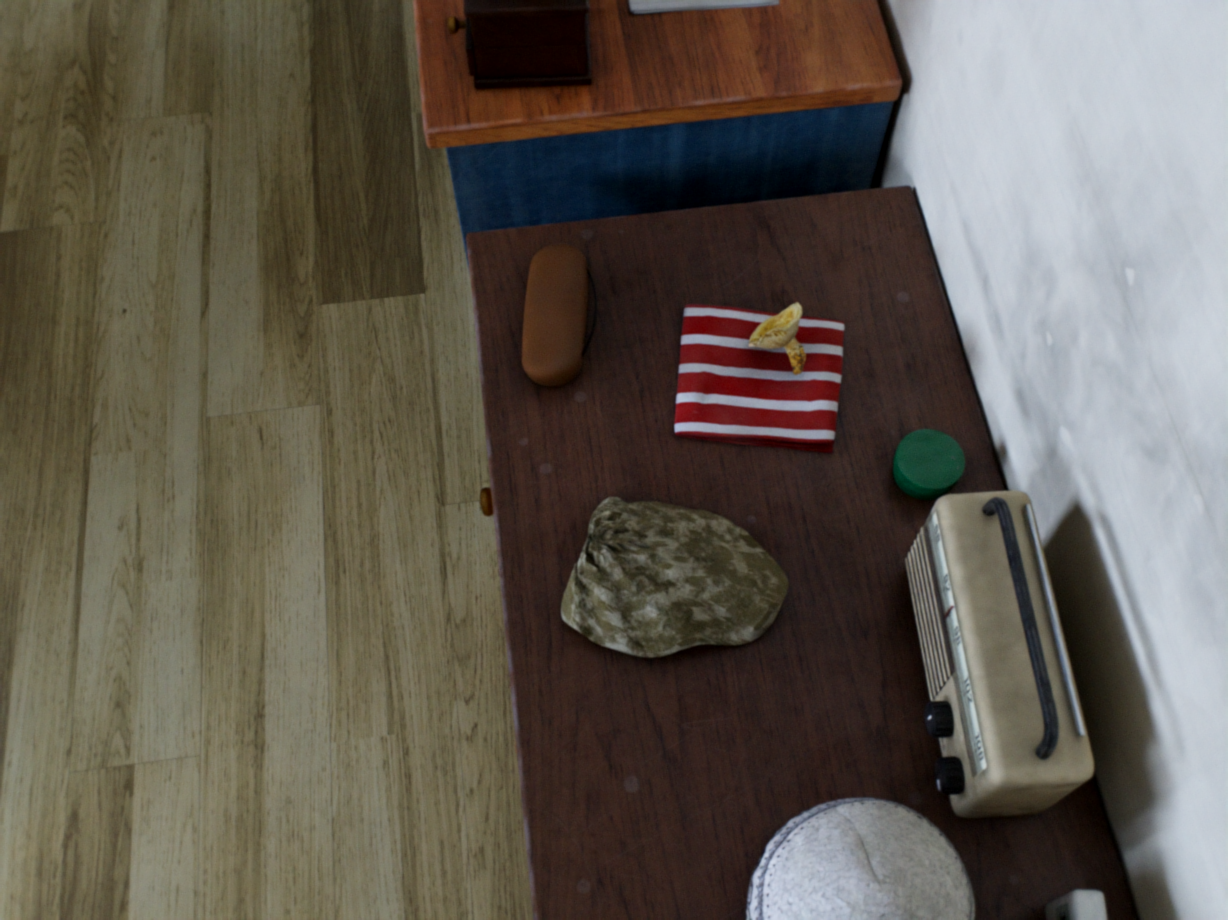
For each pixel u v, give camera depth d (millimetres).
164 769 1850
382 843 1801
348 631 1948
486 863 1788
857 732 1062
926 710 1014
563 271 1233
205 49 2514
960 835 1023
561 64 1268
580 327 1209
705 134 1340
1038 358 1065
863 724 1065
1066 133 959
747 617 1082
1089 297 955
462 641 1940
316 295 2239
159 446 2098
